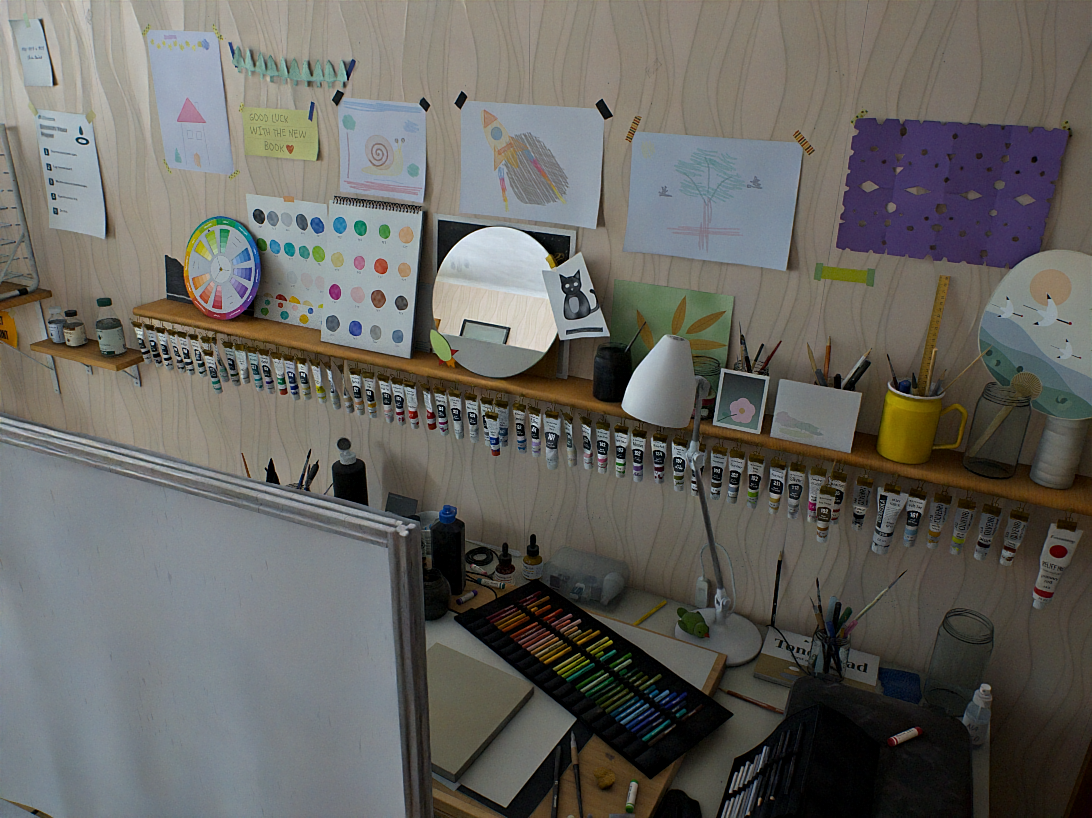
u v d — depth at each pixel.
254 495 0.810
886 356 1.466
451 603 1.718
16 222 2.331
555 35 1.513
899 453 1.417
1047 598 1.368
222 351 2.165
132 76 1.968
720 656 1.591
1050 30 1.209
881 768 1.261
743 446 1.641
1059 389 1.298
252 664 0.945
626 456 1.762
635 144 1.521
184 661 1.005
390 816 0.957
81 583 1.022
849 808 1.165
